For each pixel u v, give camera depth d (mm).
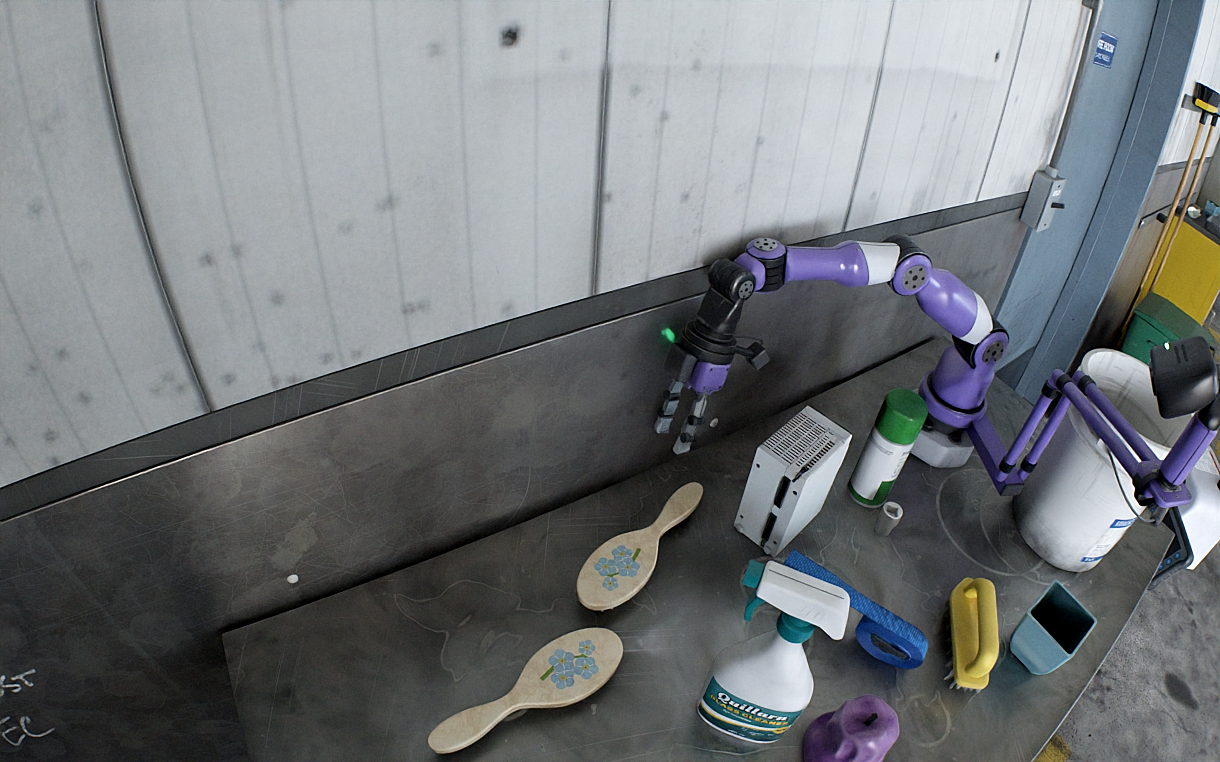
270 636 662
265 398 536
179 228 411
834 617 459
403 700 627
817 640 712
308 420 579
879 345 1120
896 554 813
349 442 621
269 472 585
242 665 626
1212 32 1506
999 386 1118
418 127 477
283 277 486
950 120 846
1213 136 2346
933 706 636
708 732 623
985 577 779
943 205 971
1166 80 1525
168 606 599
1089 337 2359
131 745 686
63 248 358
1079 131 1522
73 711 589
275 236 462
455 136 499
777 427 999
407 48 433
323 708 605
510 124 518
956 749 590
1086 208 1906
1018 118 957
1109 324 2554
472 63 467
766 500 775
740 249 765
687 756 601
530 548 801
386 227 513
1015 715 614
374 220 504
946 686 655
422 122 476
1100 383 790
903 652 656
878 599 757
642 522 844
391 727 600
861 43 664
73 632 534
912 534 840
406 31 424
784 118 675
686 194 668
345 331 548
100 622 551
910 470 937
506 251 593
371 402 609
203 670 686
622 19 508
